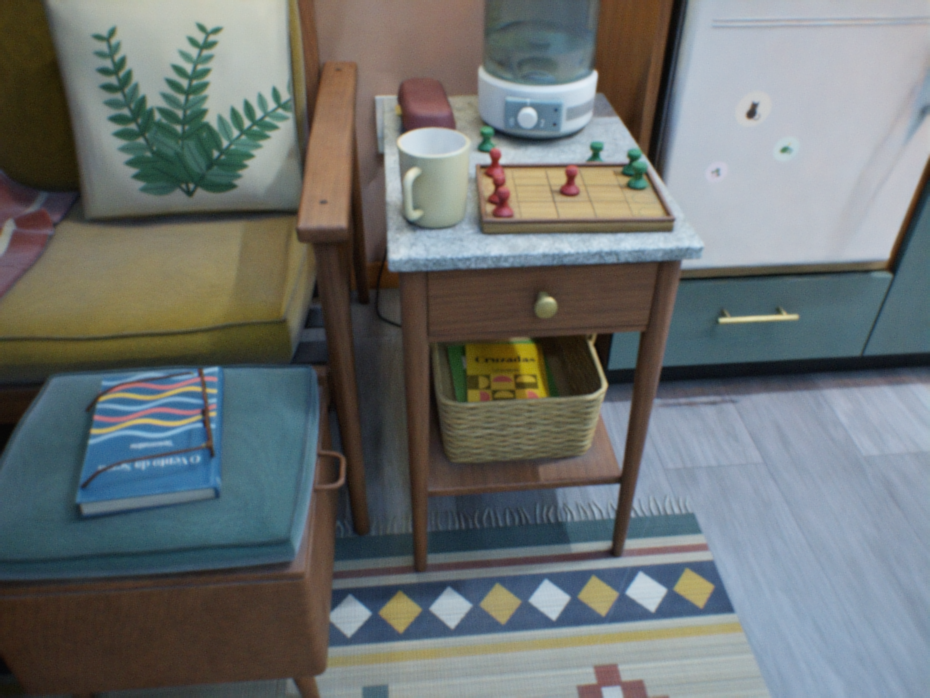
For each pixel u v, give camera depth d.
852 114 1.197
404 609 1.173
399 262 0.861
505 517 1.320
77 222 1.276
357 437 1.161
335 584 1.206
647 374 1.019
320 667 0.953
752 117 1.183
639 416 1.064
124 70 1.157
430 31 1.515
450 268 0.873
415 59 1.545
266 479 0.866
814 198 1.283
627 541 1.279
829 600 1.202
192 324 1.050
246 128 1.215
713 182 1.245
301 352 1.181
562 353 1.364
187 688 1.072
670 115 1.186
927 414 1.538
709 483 1.387
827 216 1.307
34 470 0.875
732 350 1.486
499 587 1.206
